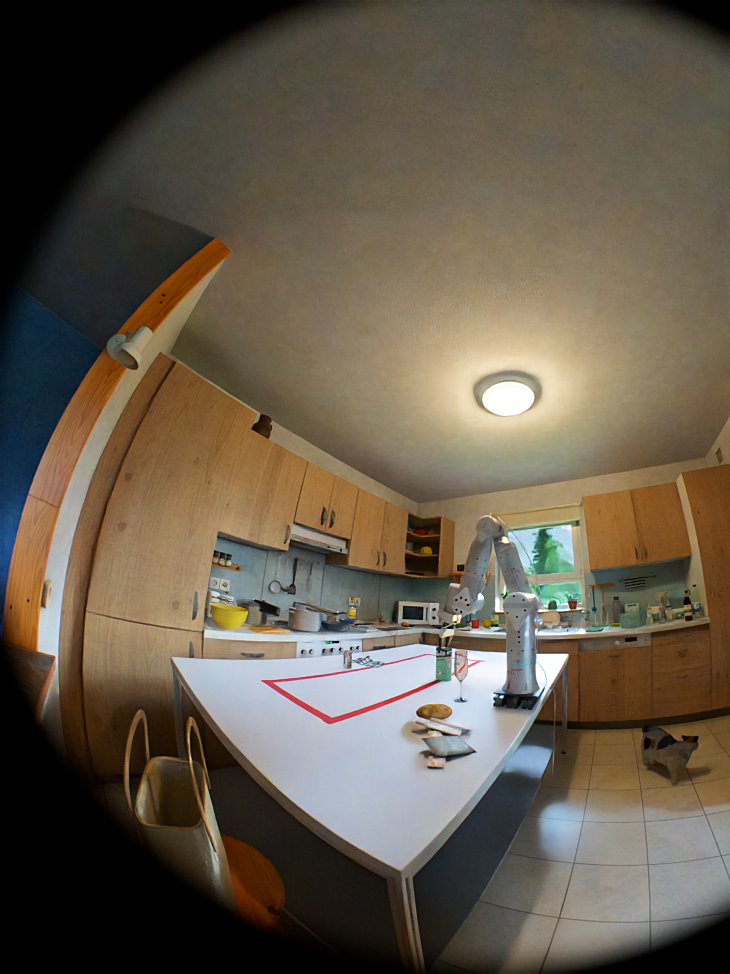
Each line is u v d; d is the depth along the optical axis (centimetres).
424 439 241.1
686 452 253.8
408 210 80.2
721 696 133.0
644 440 236.3
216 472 115.0
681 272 94.5
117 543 60.4
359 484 298.5
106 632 44.5
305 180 60.6
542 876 38.7
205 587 97.2
